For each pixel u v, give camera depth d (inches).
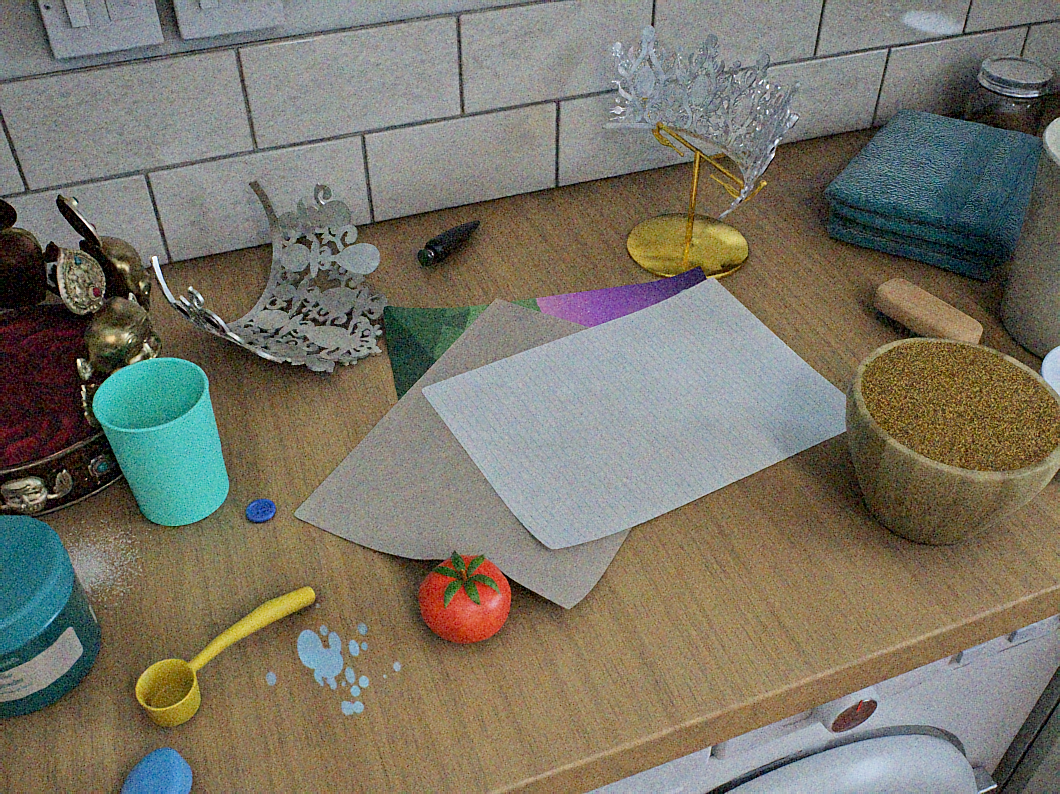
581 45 37.92
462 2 35.58
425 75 36.43
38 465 26.92
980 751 38.14
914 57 44.03
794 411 31.12
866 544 27.08
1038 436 24.66
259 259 37.79
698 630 25.00
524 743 22.68
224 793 21.77
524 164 40.33
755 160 34.31
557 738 22.77
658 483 28.78
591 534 27.14
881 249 37.76
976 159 39.38
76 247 35.68
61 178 33.96
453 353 33.35
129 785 21.03
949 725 35.03
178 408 28.19
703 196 41.20
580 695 23.62
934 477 24.07
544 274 36.93
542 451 29.78
